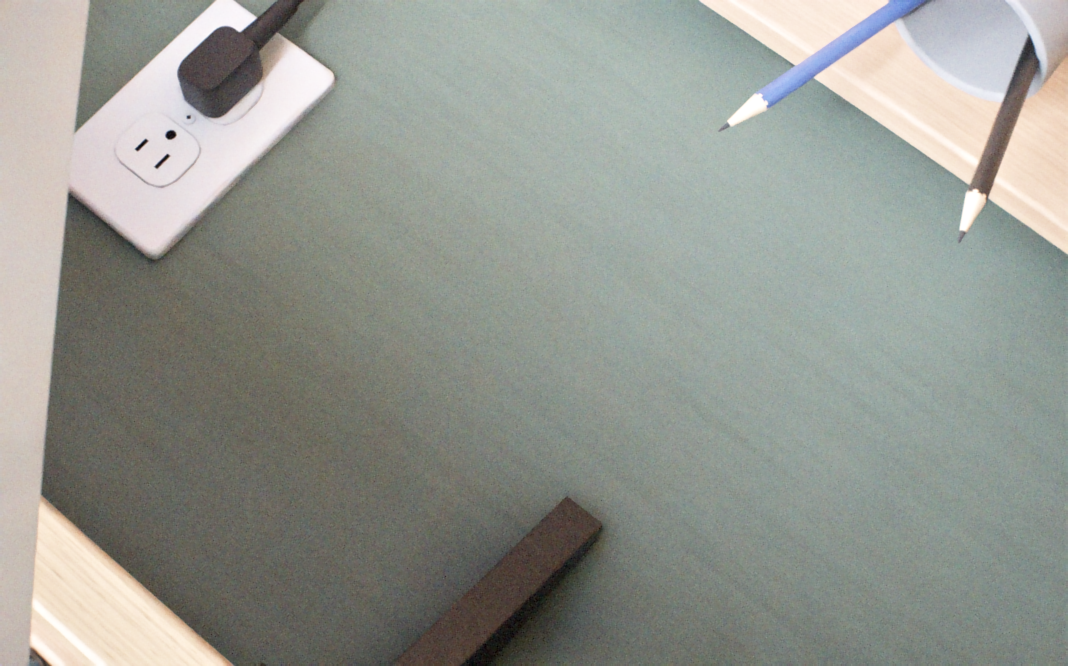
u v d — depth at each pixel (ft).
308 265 2.385
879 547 2.234
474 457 2.277
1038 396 2.322
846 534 2.241
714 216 2.424
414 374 2.323
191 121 2.450
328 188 2.434
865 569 2.222
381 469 2.268
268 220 2.412
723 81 2.513
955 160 2.366
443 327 2.351
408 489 2.258
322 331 2.346
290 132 2.469
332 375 2.320
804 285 2.383
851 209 2.432
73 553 1.502
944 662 2.173
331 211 2.419
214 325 2.347
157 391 2.307
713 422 2.301
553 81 2.509
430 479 2.264
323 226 2.410
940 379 2.330
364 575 2.210
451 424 2.295
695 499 2.258
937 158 2.393
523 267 2.388
